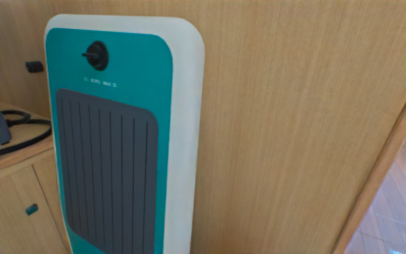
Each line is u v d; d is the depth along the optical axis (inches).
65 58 22.10
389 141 14.98
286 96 17.39
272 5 15.41
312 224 20.90
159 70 17.07
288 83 16.94
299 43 15.53
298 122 17.75
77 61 21.35
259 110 18.94
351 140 16.39
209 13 17.72
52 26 21.94
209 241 29.78
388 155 15.28
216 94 20.34
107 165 22.71
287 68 16.55
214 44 18.54
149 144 19.21
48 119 37.04
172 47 16.11
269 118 18.79
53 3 26.01
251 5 16.04
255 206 23.42
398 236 45.57
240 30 17.10
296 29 15.29
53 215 31.39
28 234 28.80
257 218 23.96
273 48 16.47
